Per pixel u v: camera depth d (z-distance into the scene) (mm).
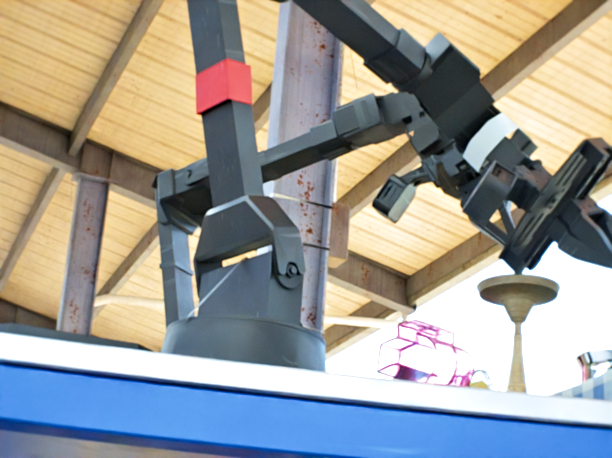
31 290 14620
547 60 7624
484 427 716
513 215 9796
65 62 9604
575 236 1134
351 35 1124
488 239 10120
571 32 7286
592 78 7984
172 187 1557
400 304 11299
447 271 10721
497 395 722
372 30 1110
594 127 8485
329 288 12198
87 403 679
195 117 9830
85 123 9976
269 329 896
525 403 724
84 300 10246
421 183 1466
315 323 5204
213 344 888
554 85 8160
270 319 899
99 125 10375
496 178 1085
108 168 10693
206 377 695
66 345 686
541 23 7604
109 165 10705
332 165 5393
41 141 10529
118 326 14955
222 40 982
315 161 1548
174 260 1550
